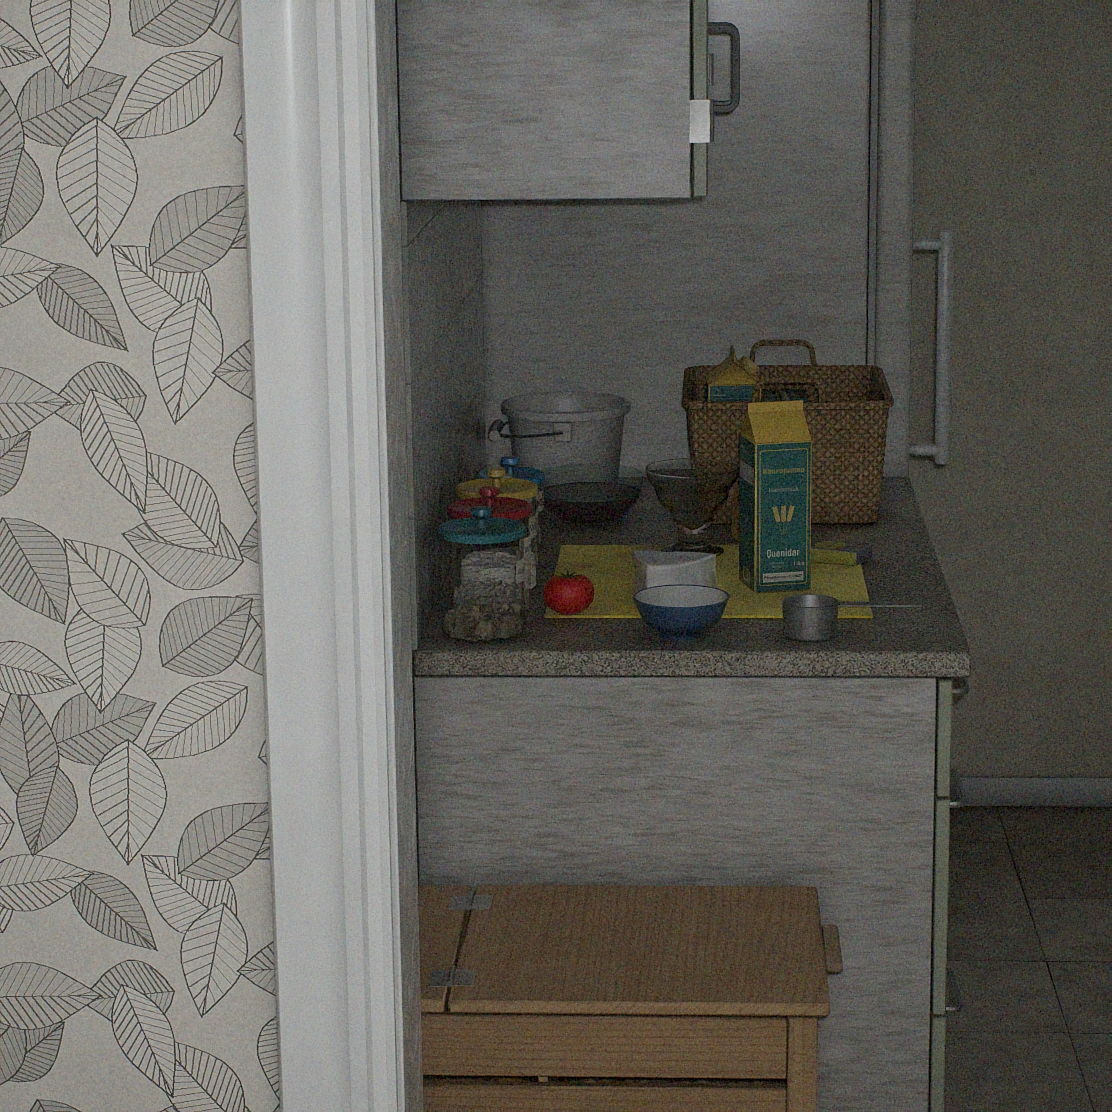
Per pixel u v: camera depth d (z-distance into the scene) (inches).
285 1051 64.53
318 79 59.59
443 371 133.16
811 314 155.60
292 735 62.67
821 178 153.84
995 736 210.30
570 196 116.41
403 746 65.05
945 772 121.27
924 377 204.36
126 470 62.22
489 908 119.48
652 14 114.51
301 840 63.24
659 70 115.01
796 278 155.18
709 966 112.67
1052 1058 164.92
